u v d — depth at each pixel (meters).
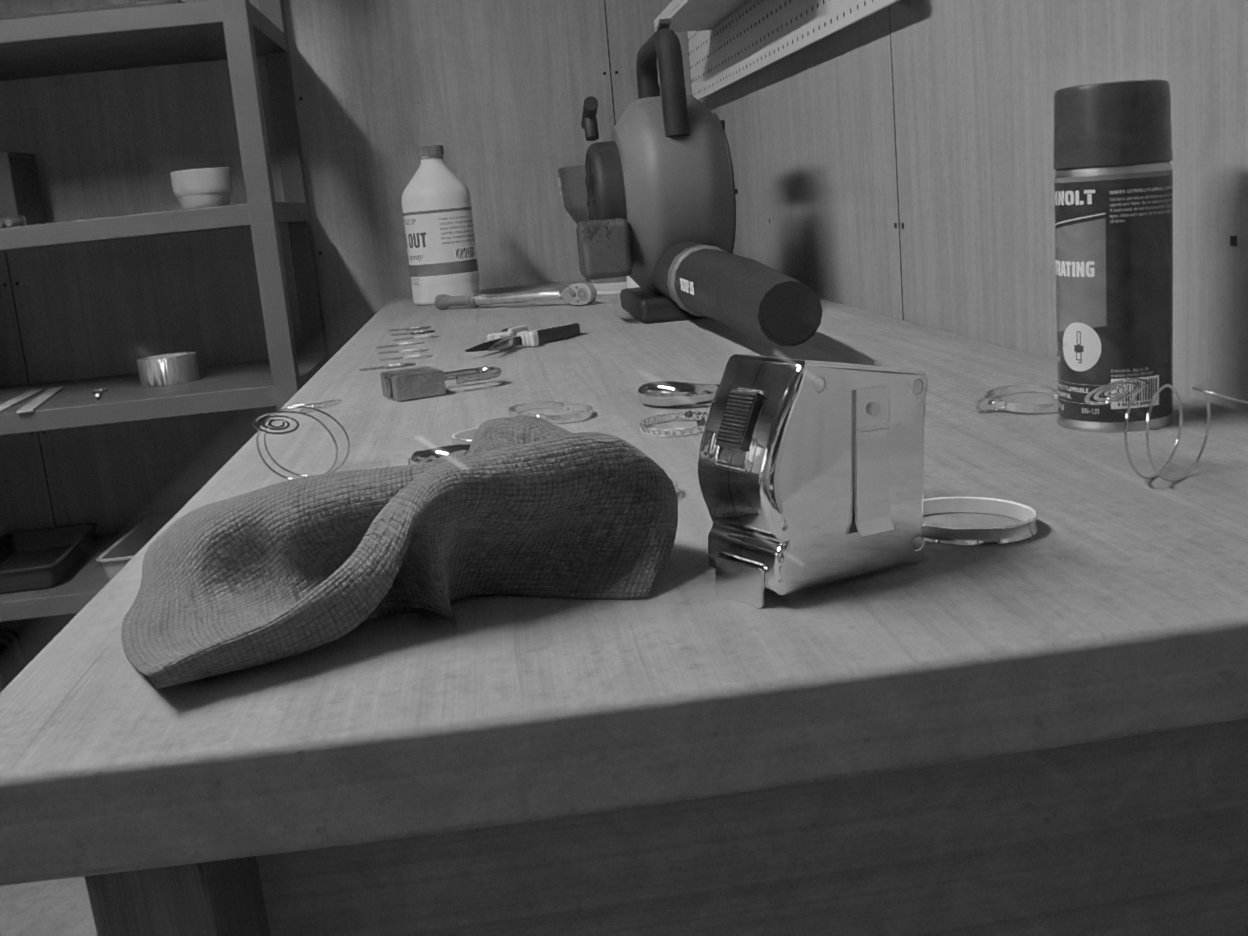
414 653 0.441
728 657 0.412
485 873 0.485
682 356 1.176
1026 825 0.510
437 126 2.404
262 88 2.350
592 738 0.384
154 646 0.462
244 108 1.939
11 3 2.264
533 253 2.476
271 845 0.379
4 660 2.234
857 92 1.405
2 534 2.464
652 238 1.459
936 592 0.457
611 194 1.476
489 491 0.457
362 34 2.352
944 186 1.174
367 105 2.380
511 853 0.484
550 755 0.383
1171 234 0.682
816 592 0.469
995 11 1.014
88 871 0.374
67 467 2.452
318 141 2.383
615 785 0.388
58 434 2.437
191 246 2.395
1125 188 0.664
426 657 0.436
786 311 0.994
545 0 2.379
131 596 0.541
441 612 0.470
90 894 0.396
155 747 0.377
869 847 0.503
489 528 0.474
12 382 2.406
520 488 0.462
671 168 1.432
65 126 2.321
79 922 1.928
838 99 1.480
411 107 2.391
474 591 0.494
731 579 0.468
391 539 0.445
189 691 0.422
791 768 0.394
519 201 2.452
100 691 0.428
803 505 0.449
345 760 0.376
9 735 0.395
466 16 2.368
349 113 2.379
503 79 2.401
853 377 0.455
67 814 0.369
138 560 0.602
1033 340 1.017
